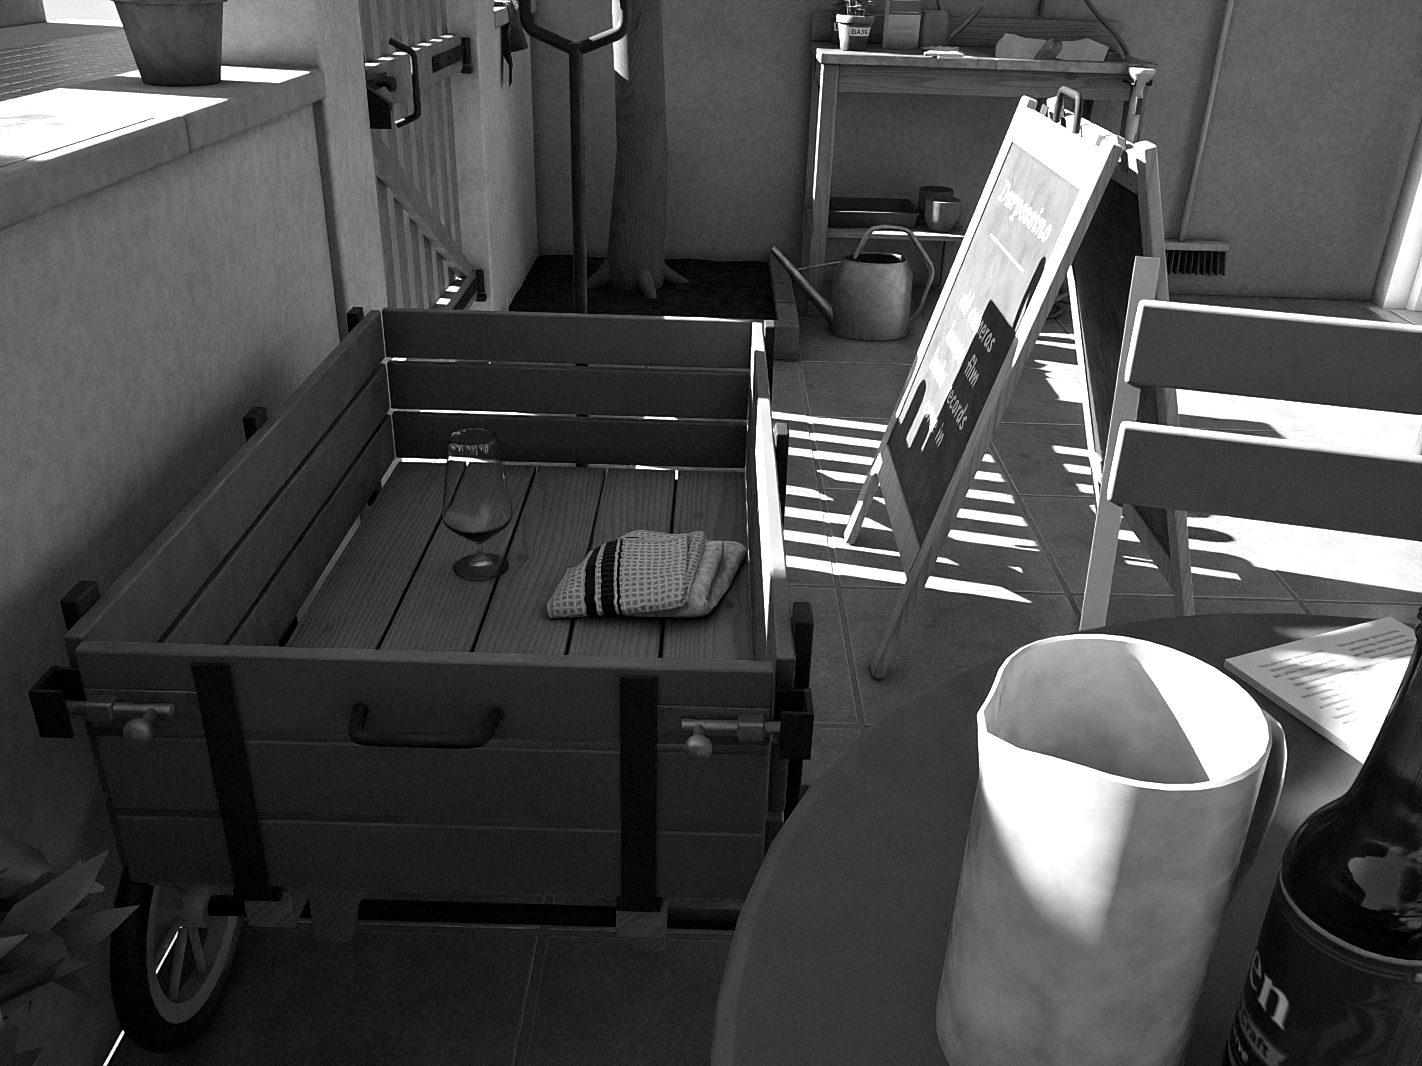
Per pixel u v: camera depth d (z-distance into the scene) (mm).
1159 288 1695
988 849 429
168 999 1238
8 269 1065
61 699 927
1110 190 1830
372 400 1739
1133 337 1084
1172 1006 422
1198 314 1059
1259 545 2499
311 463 1480
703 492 1808
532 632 1433
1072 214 1678
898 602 1969
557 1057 1314
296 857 1022
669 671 933
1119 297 1915
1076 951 410
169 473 1396
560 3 3891
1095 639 456
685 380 1815
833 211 3830
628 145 3643
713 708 947
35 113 1323
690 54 3959
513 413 3050
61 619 1171
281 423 1372
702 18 3909
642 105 3563
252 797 989
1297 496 1063
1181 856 387
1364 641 774
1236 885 480
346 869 1028
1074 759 483
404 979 1404
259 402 1668
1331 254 4243
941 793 632
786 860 582
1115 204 1819
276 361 1729
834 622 2167
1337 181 4129
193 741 967
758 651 1267
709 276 4055
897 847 593
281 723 958
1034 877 409
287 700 948
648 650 1405
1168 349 1079
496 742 975
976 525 2546
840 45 3640
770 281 4021
